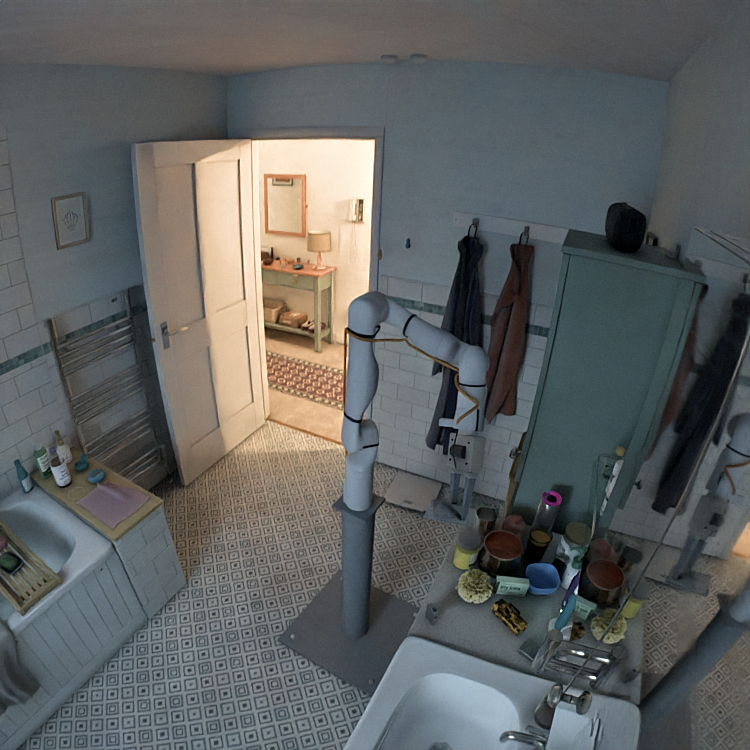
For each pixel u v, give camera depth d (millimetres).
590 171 1869
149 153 1928
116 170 1978
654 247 1296
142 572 1807
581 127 1804
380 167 2278
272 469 2973
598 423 1281
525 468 1450
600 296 1143
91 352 2044
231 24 1324
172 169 2100
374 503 1585
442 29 1382
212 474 2884
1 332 1639
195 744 1396
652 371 1152
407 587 2189
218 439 2964
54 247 1794
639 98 1636
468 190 2153
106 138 1866
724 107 787
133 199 2127
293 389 3915
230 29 1389
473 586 1205
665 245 1388
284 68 2254
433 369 2502
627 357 1171
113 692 1526
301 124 2369
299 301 4848
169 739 1394
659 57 1232
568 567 1218
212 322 2667
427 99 2042
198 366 2660
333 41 1639
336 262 4469
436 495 2784
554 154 1908
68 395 1975
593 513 995
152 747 1350
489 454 2698
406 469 3019
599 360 1210
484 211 2163
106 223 2021
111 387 2204
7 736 1150
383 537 2493
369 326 1207
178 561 2026
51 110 1559
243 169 2554
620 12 921
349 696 1656
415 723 993
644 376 1167
